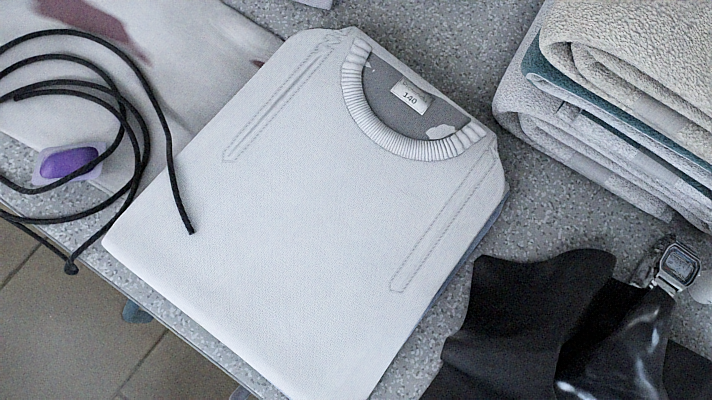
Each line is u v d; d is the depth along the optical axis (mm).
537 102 494
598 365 418
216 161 457
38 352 1280
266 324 433
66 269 478
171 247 440
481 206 474
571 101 466
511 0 566
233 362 461
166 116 502
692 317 508
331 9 545
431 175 475
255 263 443
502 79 524
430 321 484
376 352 438
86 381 1276
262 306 436
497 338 418
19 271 1317
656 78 398
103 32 515
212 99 510
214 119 468
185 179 452
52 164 459
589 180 529
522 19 562
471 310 475
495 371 403
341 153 469
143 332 1310
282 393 459
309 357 431
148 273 432
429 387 470
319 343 435
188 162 456
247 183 455
